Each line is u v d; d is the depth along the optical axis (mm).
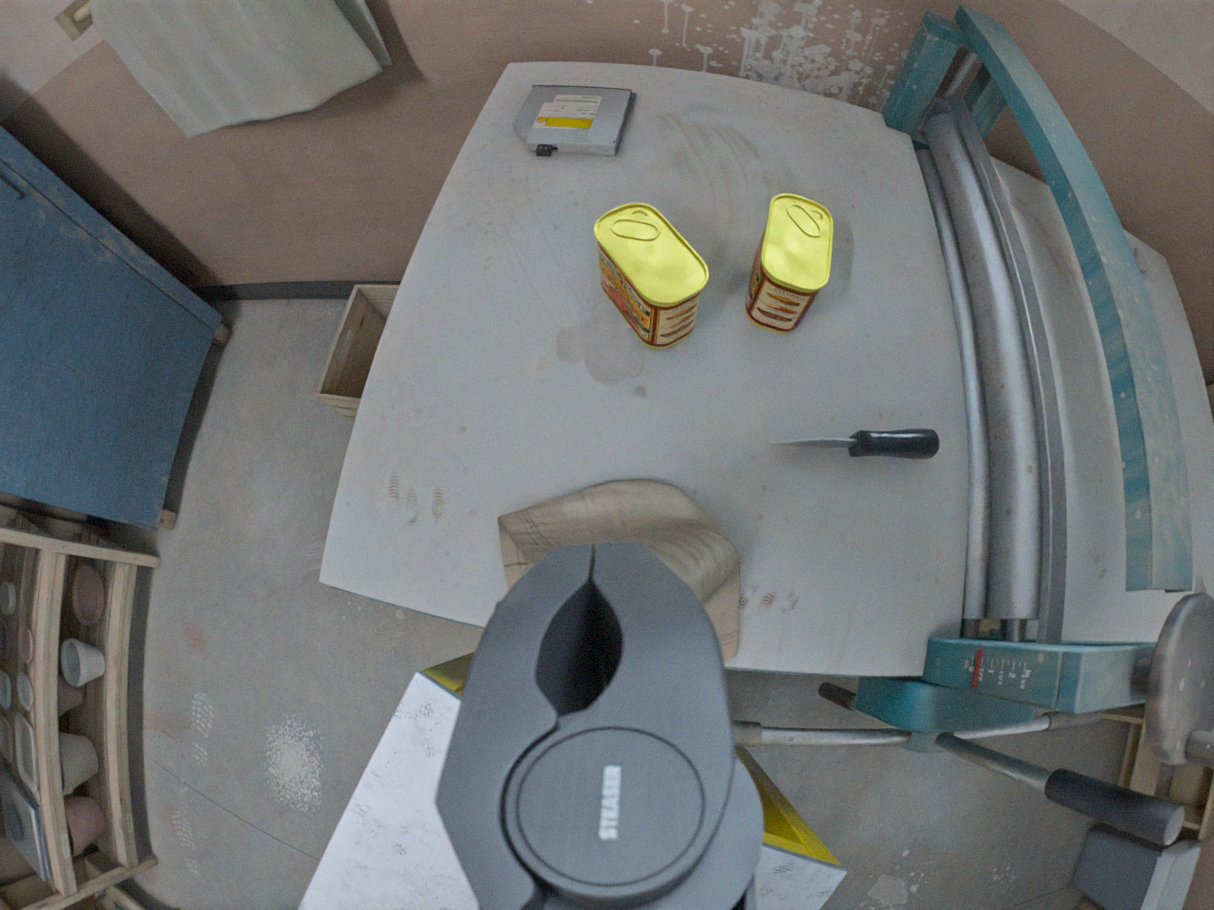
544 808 84
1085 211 232
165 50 391
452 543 406
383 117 727
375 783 383
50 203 569
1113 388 219
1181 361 425
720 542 339
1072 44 297
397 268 1267
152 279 999
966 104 441
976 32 309
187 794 1051
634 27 528
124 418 999
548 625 131
